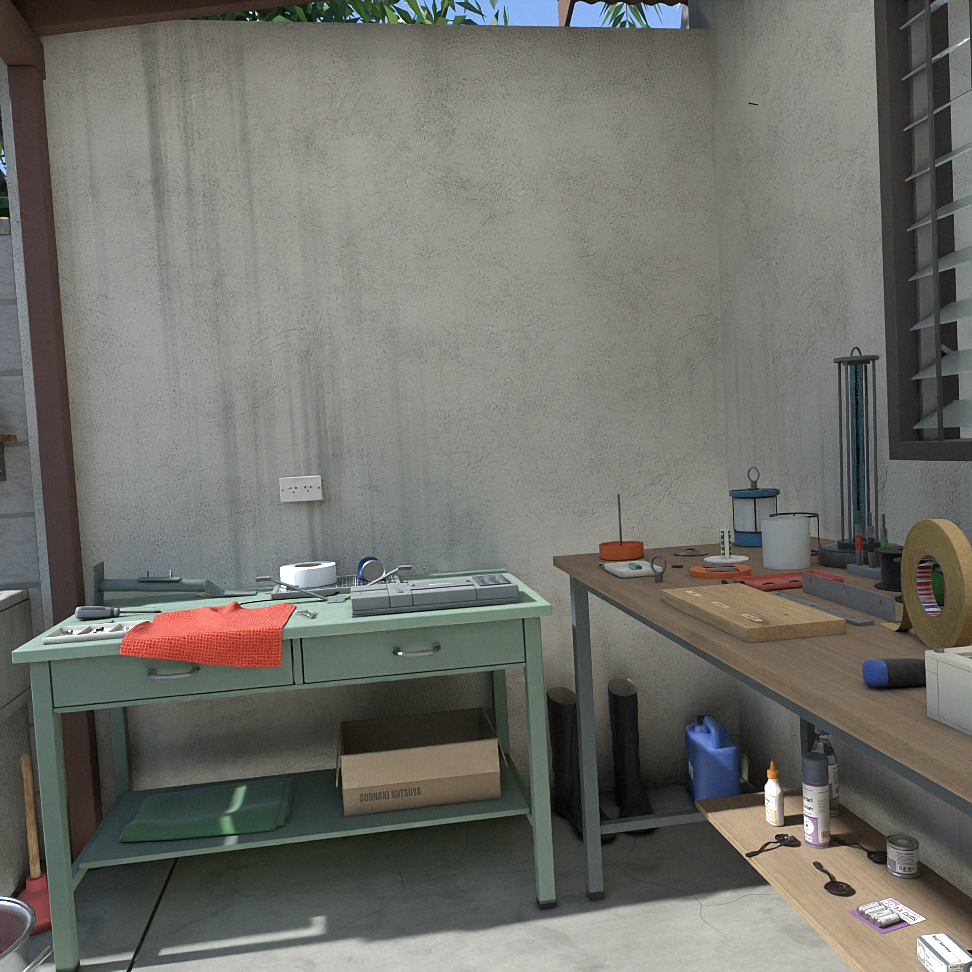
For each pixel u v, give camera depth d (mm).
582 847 2412
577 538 2727
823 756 1925
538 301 2677
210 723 2575
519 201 2655
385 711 2655
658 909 2077
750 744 2759
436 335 2632
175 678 1910
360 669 2016
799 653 1105
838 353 2127
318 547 2603
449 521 2661
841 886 1749
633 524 2754
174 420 2523
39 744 1910
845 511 2141
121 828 2226
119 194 2475
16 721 2400
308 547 2598
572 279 2690
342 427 2599
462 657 2053
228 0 2428
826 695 929
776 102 2343
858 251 2018
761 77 2415
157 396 2513
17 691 2344
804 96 2204
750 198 2524
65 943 1936
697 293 2755
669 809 2623
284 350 2564
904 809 1982
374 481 2621
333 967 1919
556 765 2614
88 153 2457
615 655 2762
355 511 2616
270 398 2563
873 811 2105
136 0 2391
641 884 2196
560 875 2265
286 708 2608
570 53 2660
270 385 2562
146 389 2508
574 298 2694
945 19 1889
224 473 2552
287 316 2561
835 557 1735
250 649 1940
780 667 1047
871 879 1776
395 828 2158
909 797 1961
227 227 2524
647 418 2747
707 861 2294
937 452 1792
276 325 2557
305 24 2535
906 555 1141
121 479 2507
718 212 2740
